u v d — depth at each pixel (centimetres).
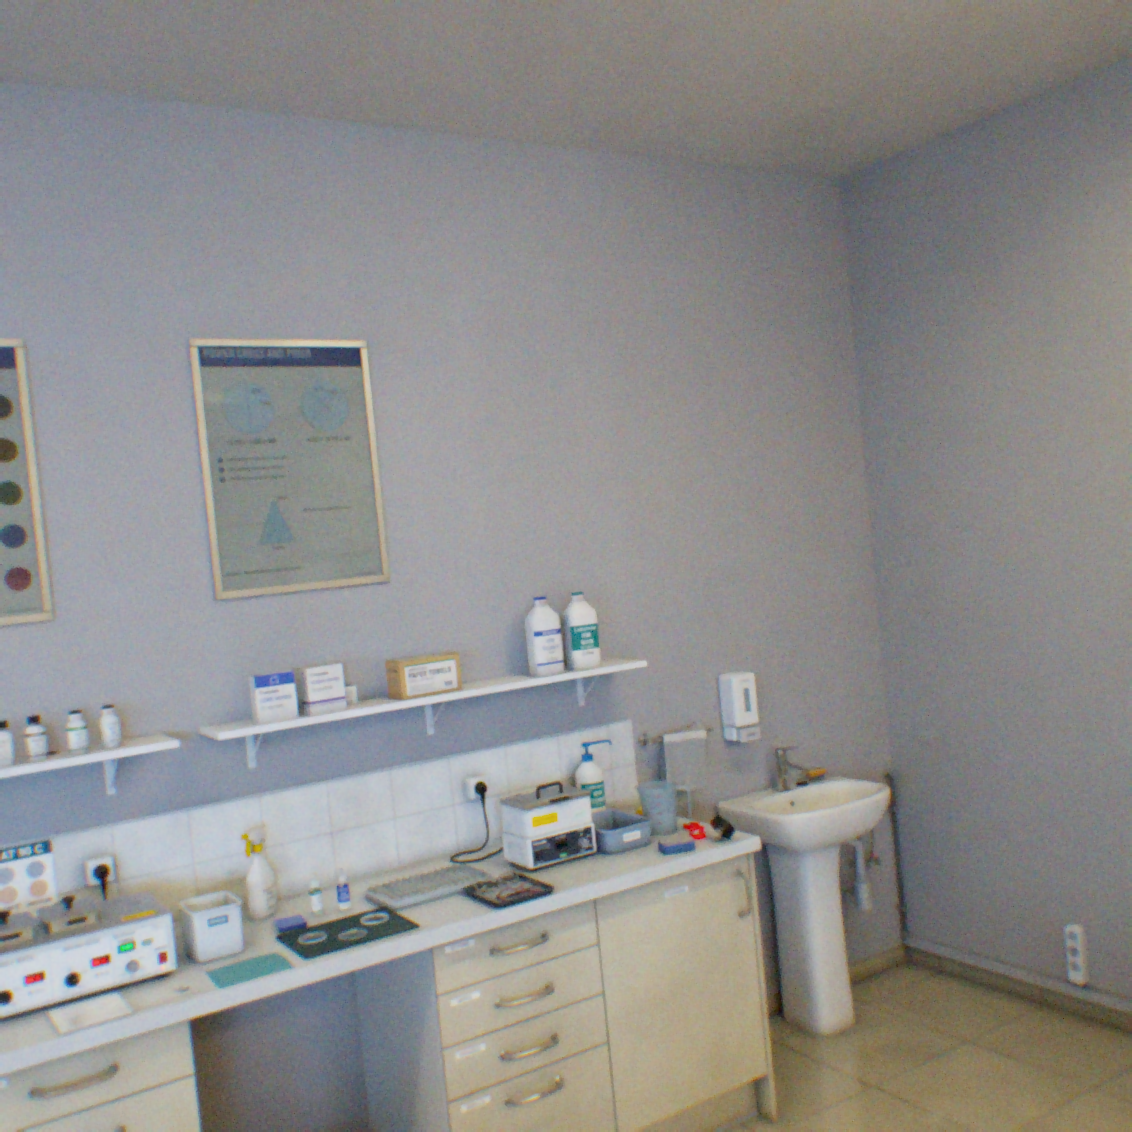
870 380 458.6
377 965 328.0
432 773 359.4
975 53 345.9
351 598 348.0
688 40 317.1
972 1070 375.1
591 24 301.4
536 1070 310.8
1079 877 401.9
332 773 343.4
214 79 312.9
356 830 345.7
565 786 353.2
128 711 313.2
